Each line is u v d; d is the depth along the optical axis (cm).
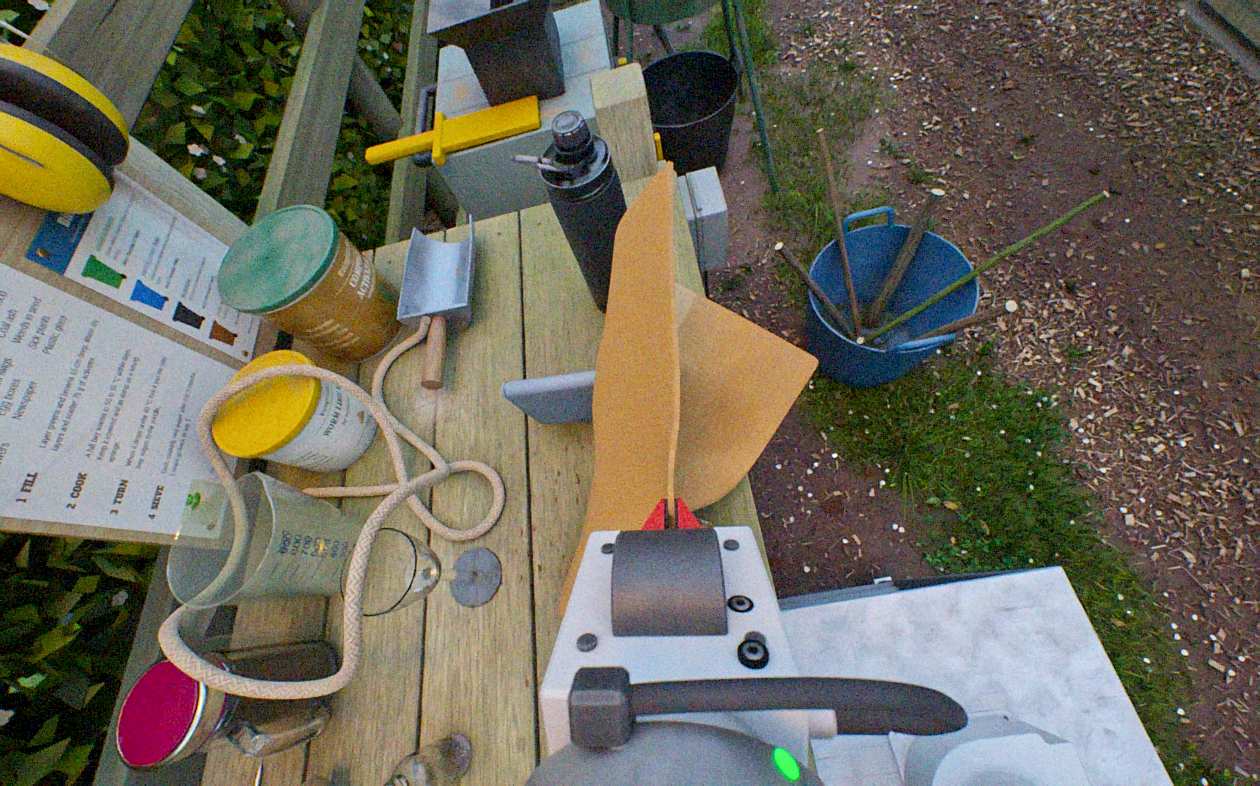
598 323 58.5
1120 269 134.1
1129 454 116.7
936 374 132.6
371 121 123.2
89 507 41.5
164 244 52.2
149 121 85.1
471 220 64.0
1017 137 159.2
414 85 135.4
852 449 130.1
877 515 122.2
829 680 9.0
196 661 35.4
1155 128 149.0
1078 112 157.8
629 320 31.1
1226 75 151.0
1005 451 120.6
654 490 29.9
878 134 170.9
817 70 190.6
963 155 160.7
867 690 9.0
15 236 40.2
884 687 9.2
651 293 28.0
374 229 155.4
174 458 49.0
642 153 68.0
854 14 199.6
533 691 44.0
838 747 50.1
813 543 122.7
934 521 119.0
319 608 51.3
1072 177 148.7
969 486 120.8
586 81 87.7
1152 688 97.4
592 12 96.2
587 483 50.7
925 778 43.3
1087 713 47.2
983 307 138.3
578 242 46.6
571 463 51.9
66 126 40.9
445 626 47.8
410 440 55.9
